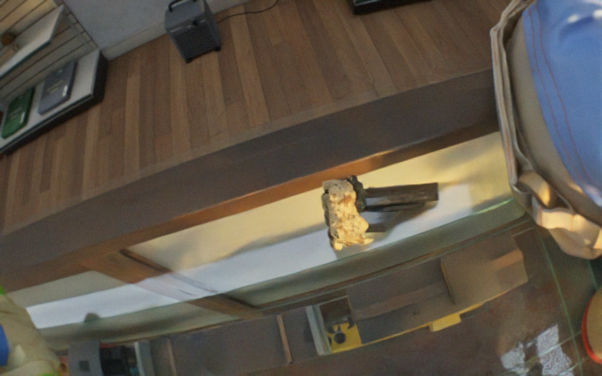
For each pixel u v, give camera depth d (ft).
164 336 1.419
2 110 5.926
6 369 0.530
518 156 0.676
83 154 5.259
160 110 5.270
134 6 5.336
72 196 4.971
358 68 4.940
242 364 1.378
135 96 5.515
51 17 4.502
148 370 1.382
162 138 5.044
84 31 5.324
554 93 0.569
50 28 4.335
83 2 4.840
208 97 5.186
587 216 0.561
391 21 5.218
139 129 5.204
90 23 5.261
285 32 5.457
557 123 0.557
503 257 1.227
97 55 5.683
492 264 1.226
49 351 0.635
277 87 5.031
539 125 0.607
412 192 0.797
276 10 5.719
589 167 0.481
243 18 5.781
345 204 0.748
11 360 0.538
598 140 0.467
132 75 5.748
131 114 5.368
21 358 0.538
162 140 5.029
